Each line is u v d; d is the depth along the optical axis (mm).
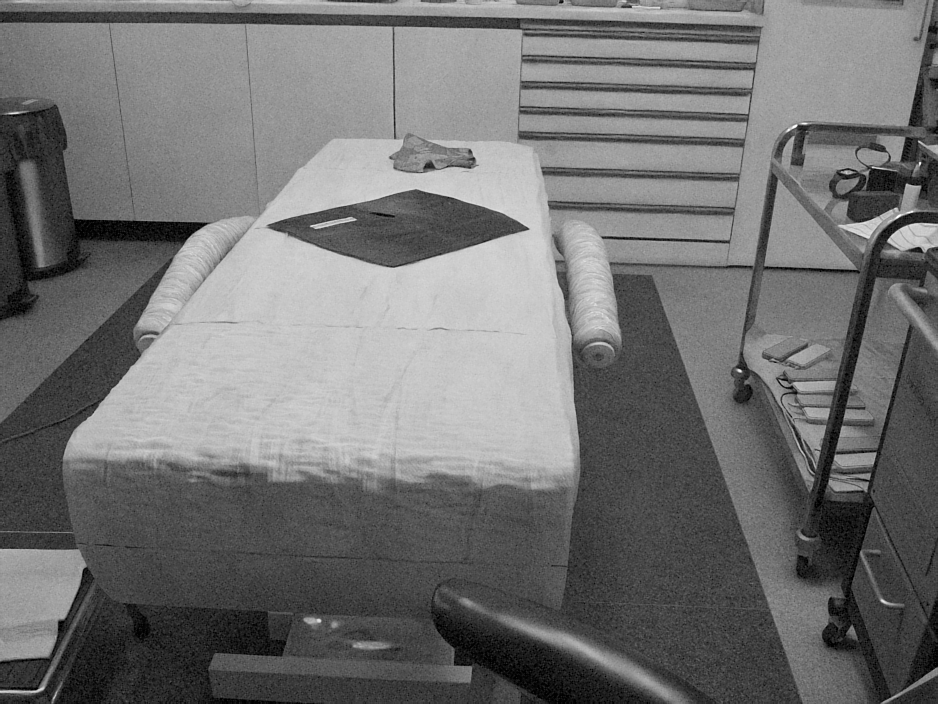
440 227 1775
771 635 1767
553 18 3281
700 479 2273
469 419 1098
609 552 2000
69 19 3420
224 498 1034
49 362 2800
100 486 1038
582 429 2490
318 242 1682
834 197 1960
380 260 1599
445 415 1108
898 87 3364
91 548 1082
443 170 2226
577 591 1880
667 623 1795
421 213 1863
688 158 3513
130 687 1612
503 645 815
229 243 1804
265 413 1103
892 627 1441
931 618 1290
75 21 3423
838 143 3475
